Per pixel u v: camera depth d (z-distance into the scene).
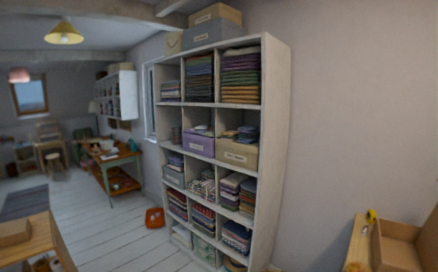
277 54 0.865
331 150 0.957
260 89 0.899
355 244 0.633
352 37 0.761
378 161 0.781
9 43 1.274
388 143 0.735
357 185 0.872
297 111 1.063
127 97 2.321
